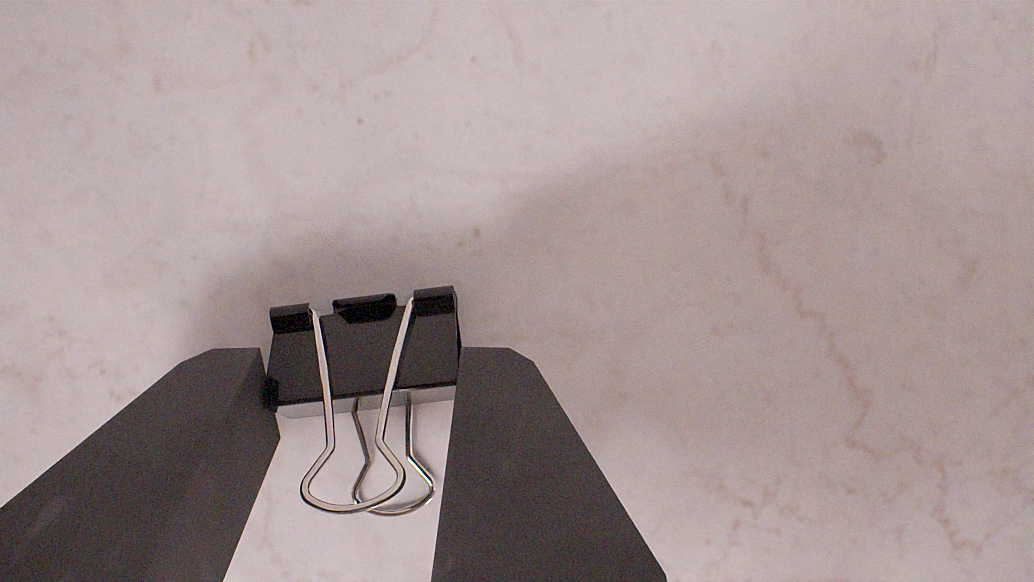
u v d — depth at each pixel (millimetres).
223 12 173
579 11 173
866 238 176
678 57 174
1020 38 173
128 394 180
